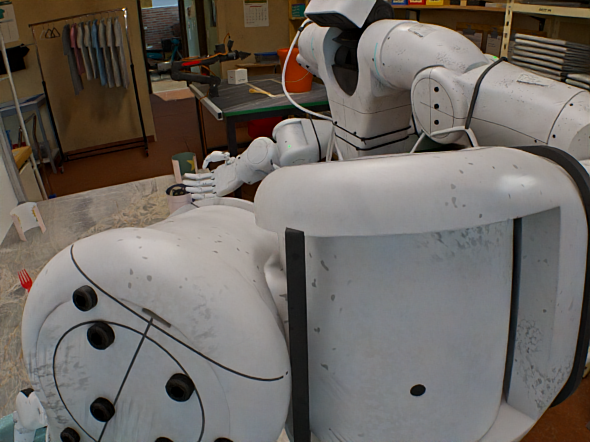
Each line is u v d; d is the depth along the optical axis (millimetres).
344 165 78
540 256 87
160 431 77
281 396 78
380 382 83
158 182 1250
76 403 79
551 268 84
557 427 1097
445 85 369
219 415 74
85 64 3055
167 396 74
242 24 3894
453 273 76
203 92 2445
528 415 93
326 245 83
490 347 84
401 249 76
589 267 89
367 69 508
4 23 2885
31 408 162
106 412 74
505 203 70
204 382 72
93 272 72
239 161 844
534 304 90
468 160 72
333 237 82
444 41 383
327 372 91
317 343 92
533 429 1110
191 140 4127
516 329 97
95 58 3132
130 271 72
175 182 1244
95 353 75
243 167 838
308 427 89
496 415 96
